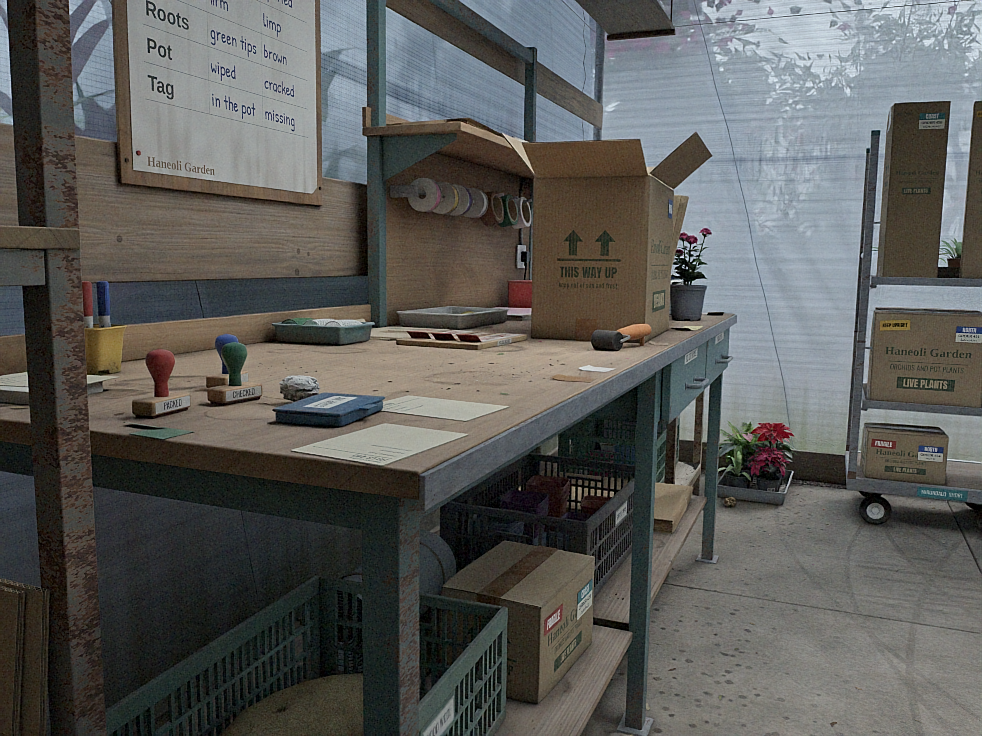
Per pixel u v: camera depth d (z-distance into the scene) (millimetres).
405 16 2273
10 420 876
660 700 2015
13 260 649
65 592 715
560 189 1801
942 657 2248
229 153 1629
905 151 3182
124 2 1369
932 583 2774
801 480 4101
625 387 1347
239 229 1687
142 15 1405
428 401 1016
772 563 2947
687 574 2834
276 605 1461
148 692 1172
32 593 720
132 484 850
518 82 3103
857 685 2095
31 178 674
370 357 1469
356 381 1182
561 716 1507
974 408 3152
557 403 1031
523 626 1534
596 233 1786
